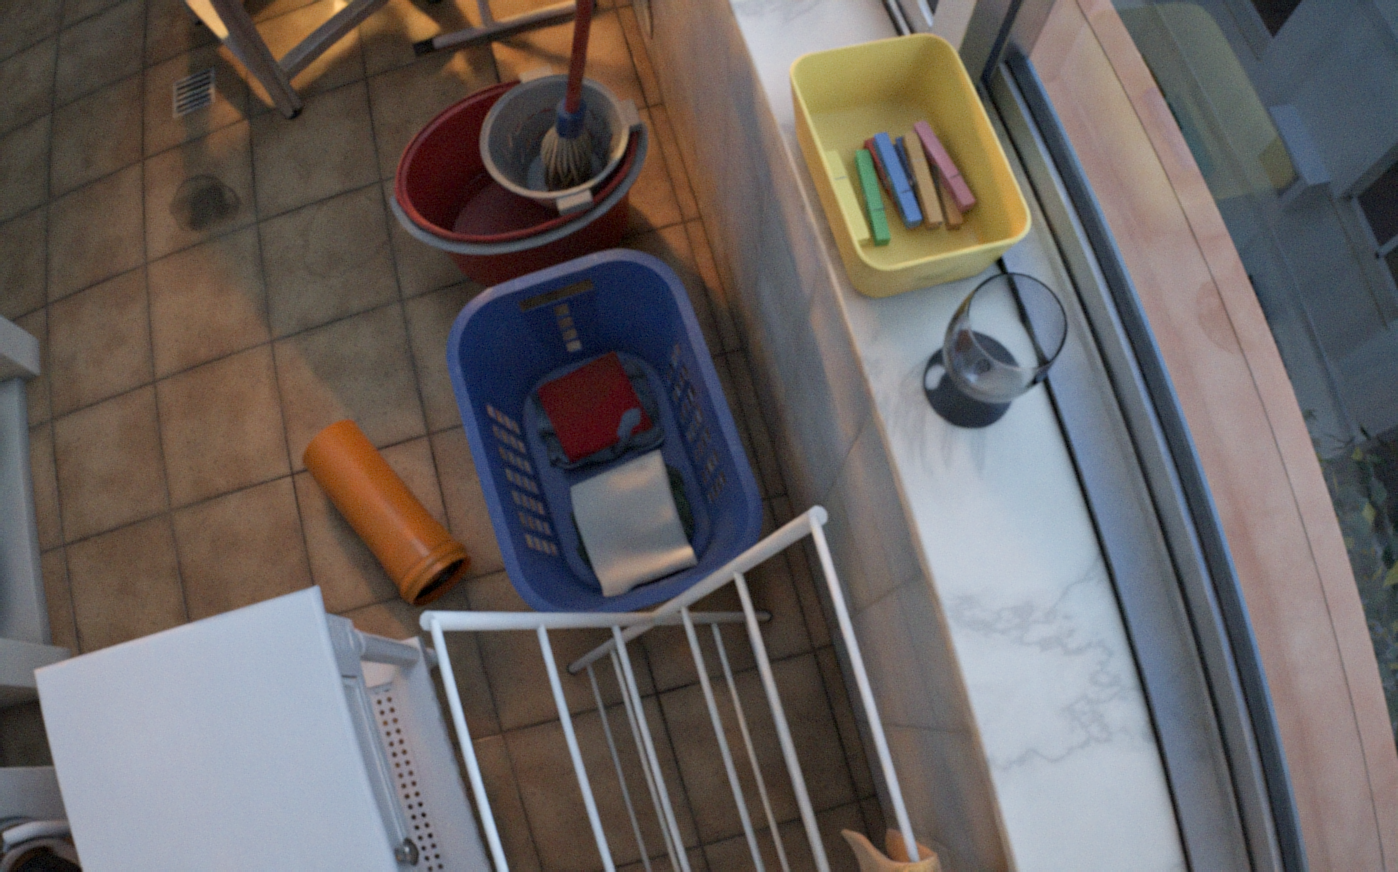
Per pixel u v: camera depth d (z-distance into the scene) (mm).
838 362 1016
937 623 900
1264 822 590
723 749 997
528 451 1657
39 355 1712
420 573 1509
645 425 1646
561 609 1366
